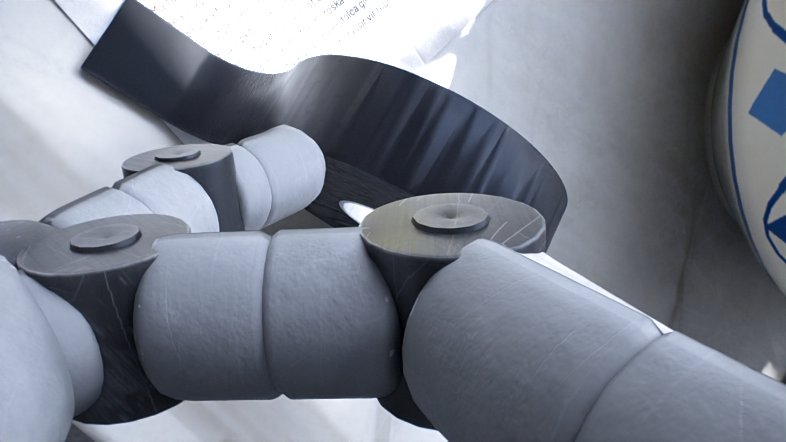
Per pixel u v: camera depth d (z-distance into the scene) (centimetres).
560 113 26.0
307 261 5.7
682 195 29.8
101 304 5.7
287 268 5.7
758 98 23.3
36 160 17.1
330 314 5.5
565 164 26.2
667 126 29.2
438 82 23.1
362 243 5.7
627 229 28.1
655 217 29.0
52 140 17.2
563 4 25.8
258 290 5.6
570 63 26.1
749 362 32.9
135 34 17.9
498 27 24.3
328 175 15.2
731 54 25.7
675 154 29.5
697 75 30.0
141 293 5.7
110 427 18.2
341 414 21.7
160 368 5.7
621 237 28.0
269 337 5.6
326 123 14.1
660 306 29.4
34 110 17.0
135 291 5.8
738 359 32.4
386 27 21.9
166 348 5.6
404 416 6.0
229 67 18.9
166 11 18.4
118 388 6.0
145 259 5.8
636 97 28.1
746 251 32.4
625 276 28.2
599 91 27.0
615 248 27.8
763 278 33.2
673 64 29.2
